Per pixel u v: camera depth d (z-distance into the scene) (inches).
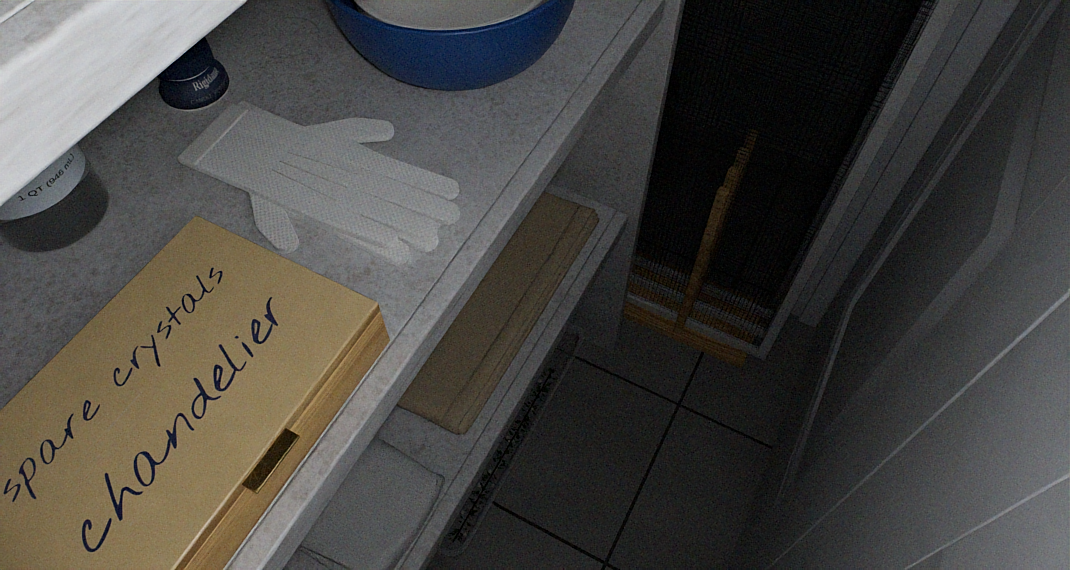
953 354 20.03
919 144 40.25
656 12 29.91
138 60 9.10
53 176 21.27
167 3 9.14
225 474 16.98
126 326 19.17
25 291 22.24
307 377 18.34
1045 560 11.20
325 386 18.79
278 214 23.49
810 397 43.13
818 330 53.96
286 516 18.48
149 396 18.07
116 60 8.82
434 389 34.75
